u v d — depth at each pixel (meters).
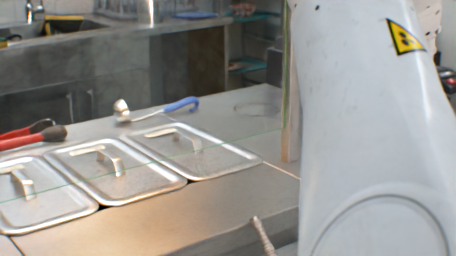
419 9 0.531
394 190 0.260
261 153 1.276
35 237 0.949
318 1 0.364
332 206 0.285
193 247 0.937
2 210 1.032
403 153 0.272
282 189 1.111
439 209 0.241
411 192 0.254
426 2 0.520
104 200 1.063
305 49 0.358
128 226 0.984
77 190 1.101
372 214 0.263
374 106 0.298
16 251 0.907
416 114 0.287
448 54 1.714
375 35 0.331
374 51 0.324
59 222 0.988
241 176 1.168
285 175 1.170
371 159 0.281
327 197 0.290
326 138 0.310
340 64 0.328
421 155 0.266
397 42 0.329
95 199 1.068
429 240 0.237
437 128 0.287
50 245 0.926
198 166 1.210
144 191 1.104
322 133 0.314
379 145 0.283
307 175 0.312
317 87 0.334
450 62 1.714
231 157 1.252
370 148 0.285
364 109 0.301
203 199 1.076
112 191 1.104
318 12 0.359
